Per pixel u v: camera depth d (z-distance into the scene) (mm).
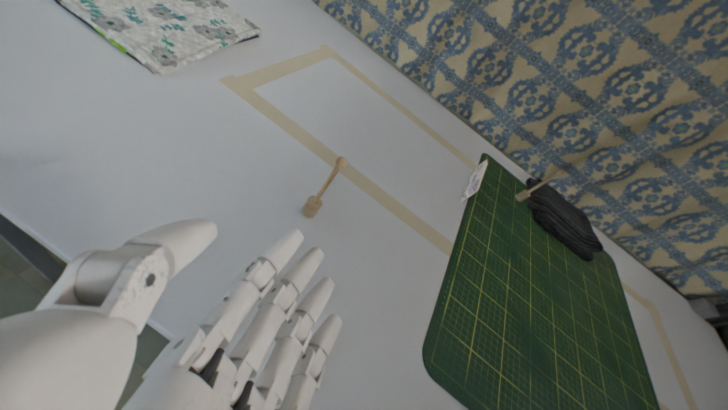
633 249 810
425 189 510
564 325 467
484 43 660
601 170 710
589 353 456
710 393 566
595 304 551
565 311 491
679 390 521
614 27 561
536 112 695
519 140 757
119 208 262
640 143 649
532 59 660
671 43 542
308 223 350
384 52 785
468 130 764
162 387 81
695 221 701
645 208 718
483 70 700
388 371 291
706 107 569
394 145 546
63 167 260
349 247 358
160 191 288
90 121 296
